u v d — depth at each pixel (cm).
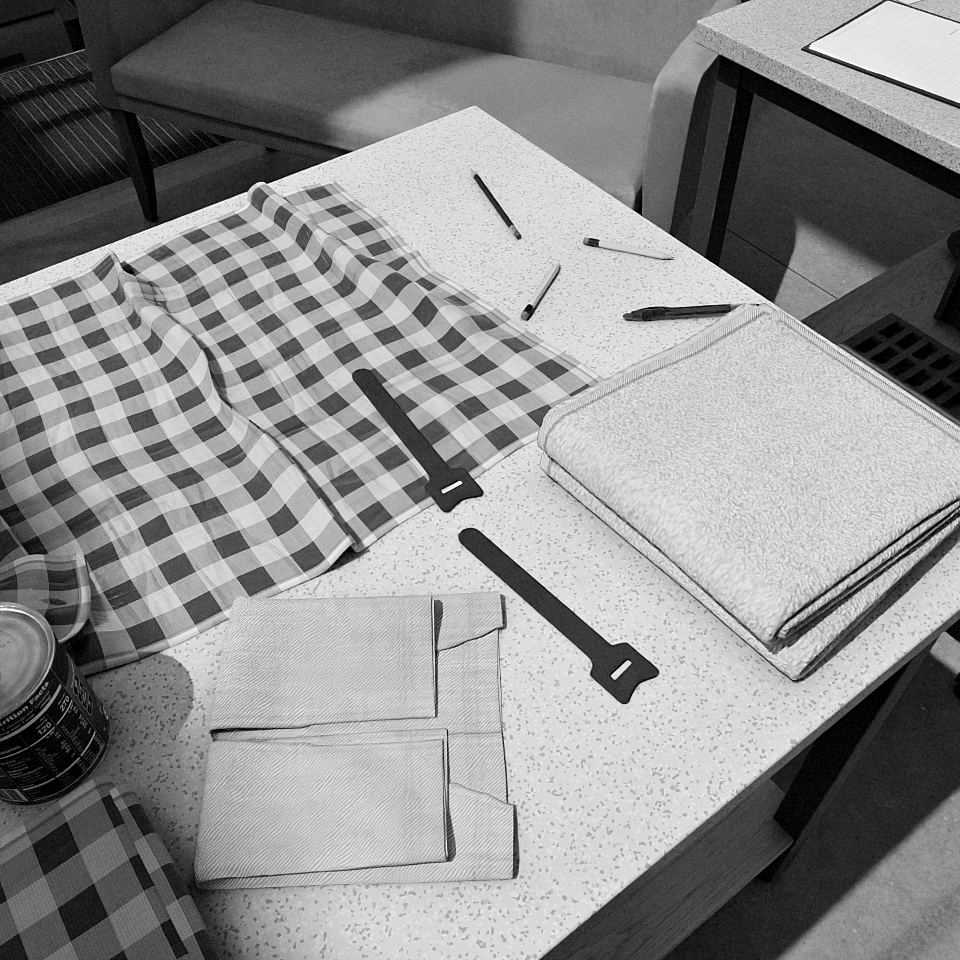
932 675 168.2
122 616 72.3
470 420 85.5
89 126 299.2
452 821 61.2
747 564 65.1
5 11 326.9
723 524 67.4
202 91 220.0
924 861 147.2
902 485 70.3
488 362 90.3
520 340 92.3
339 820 60.6
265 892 59.0
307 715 66.1
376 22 240.0
